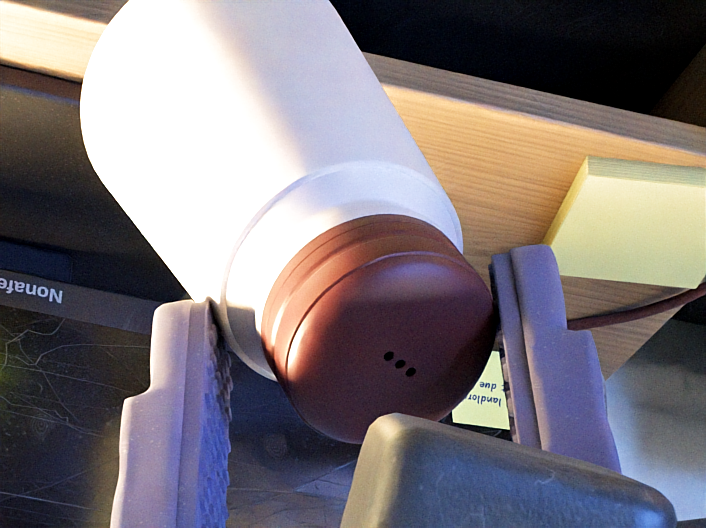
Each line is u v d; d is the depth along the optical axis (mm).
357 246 266
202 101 303
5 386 675
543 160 693
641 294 781
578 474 126
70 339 692
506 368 262
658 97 787
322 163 278
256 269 283
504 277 276
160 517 254
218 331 296
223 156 292
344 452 707
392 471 126
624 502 125
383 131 290
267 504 687
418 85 661
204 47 312
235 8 318
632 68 770
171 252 309
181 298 791
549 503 125
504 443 136
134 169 319
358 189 279
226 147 292
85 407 681
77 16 635
